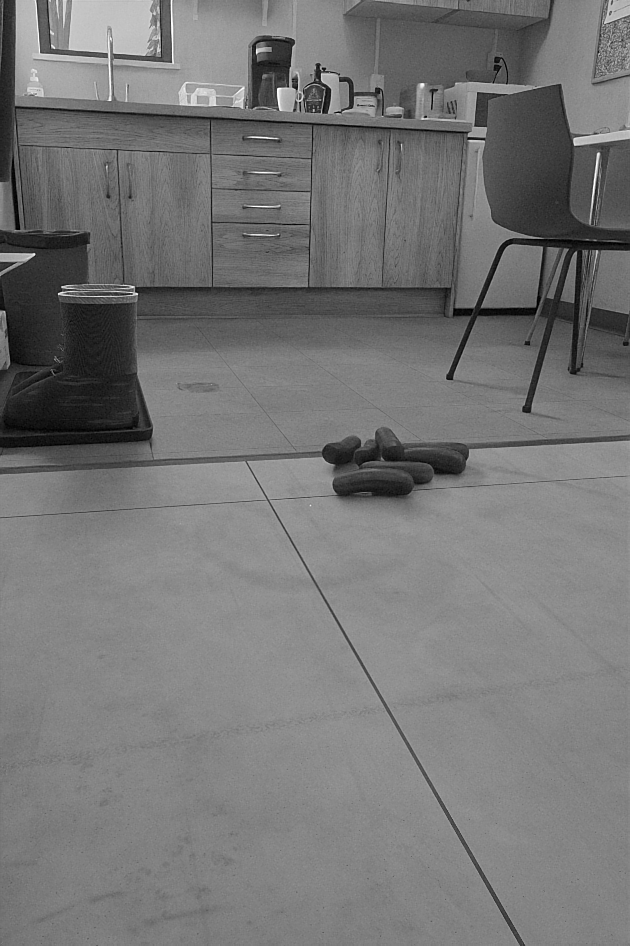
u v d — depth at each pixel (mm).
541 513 1355
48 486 1420
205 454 1630
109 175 3312
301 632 950
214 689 833
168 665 874
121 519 1279
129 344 1731
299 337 3182
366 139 3535
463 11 3746
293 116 3387
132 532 1229
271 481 1478
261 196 3496
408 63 4030
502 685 854
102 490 1407
